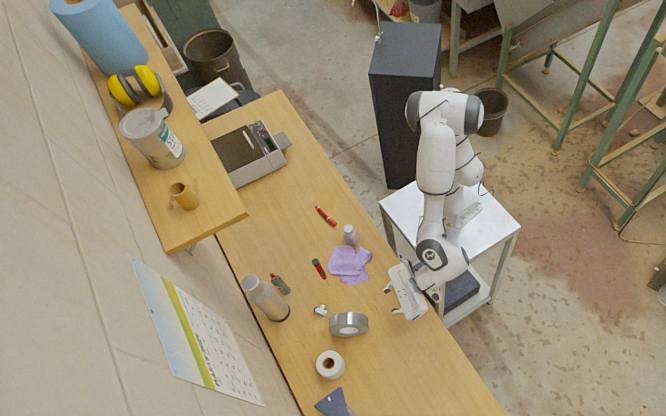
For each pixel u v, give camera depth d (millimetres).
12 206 553
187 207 1060
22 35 941
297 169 1858
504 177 2907
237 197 1086
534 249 2661
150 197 1097
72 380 477
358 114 3211
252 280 1316
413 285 1348
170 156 1107
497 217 1731
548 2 2387
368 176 2957
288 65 3475
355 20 3686
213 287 1284
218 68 2879
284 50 3556
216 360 945
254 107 2030
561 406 2253
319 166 1861
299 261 1662
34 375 429
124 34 1223
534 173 2911
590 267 2592
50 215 630
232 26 3718
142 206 1070
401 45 2125
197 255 1316
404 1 3355
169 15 2812
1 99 686
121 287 716
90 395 492
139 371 621
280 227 1733
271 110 2017
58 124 852
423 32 2161
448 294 2282
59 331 503
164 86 1272
